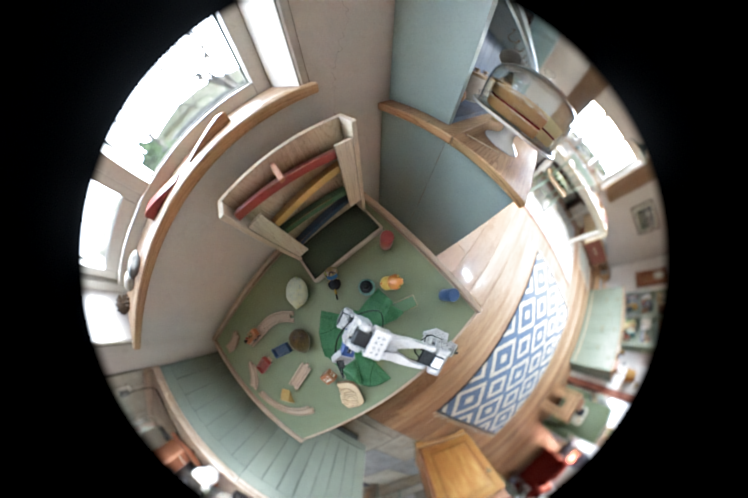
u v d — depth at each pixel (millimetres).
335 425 370
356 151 265
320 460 330
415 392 872
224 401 295
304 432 346
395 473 552
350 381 420
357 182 368
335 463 351
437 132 270
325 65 124
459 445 518
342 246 519
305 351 413
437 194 487
